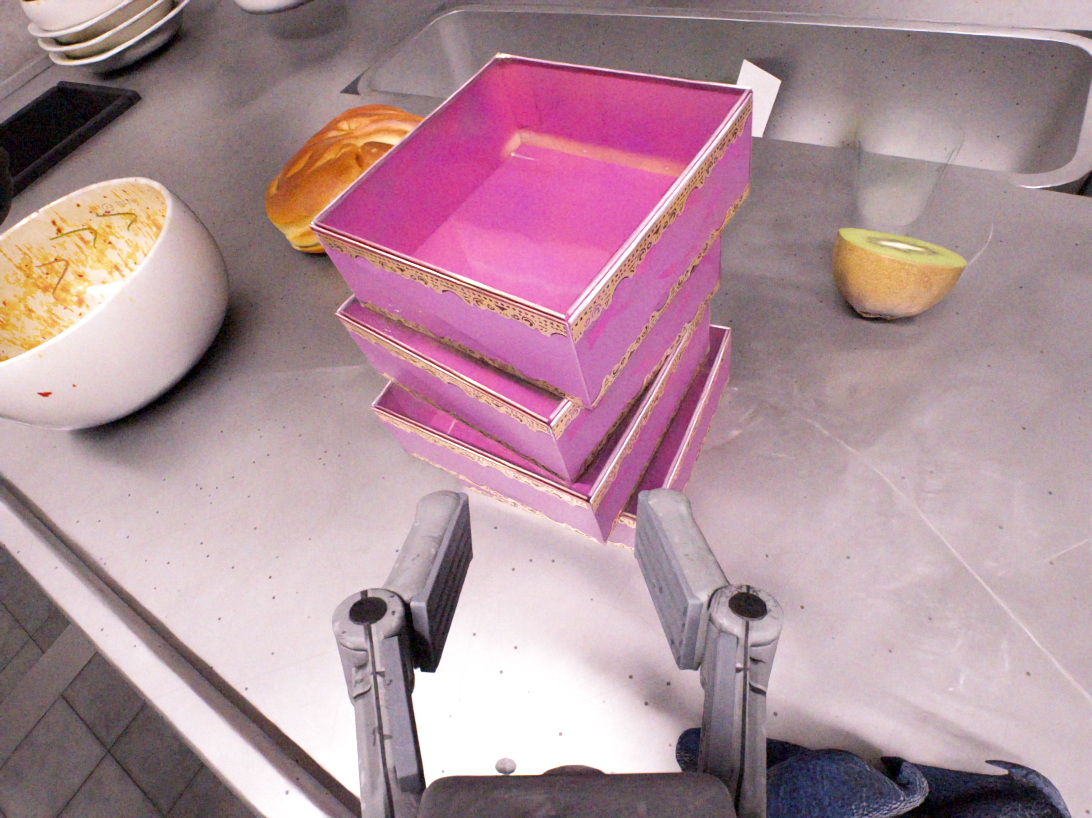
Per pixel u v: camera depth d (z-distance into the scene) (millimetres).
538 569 276
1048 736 201
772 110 555
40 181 648
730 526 267
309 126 571
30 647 1325
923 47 454
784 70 523
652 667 242
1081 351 275
